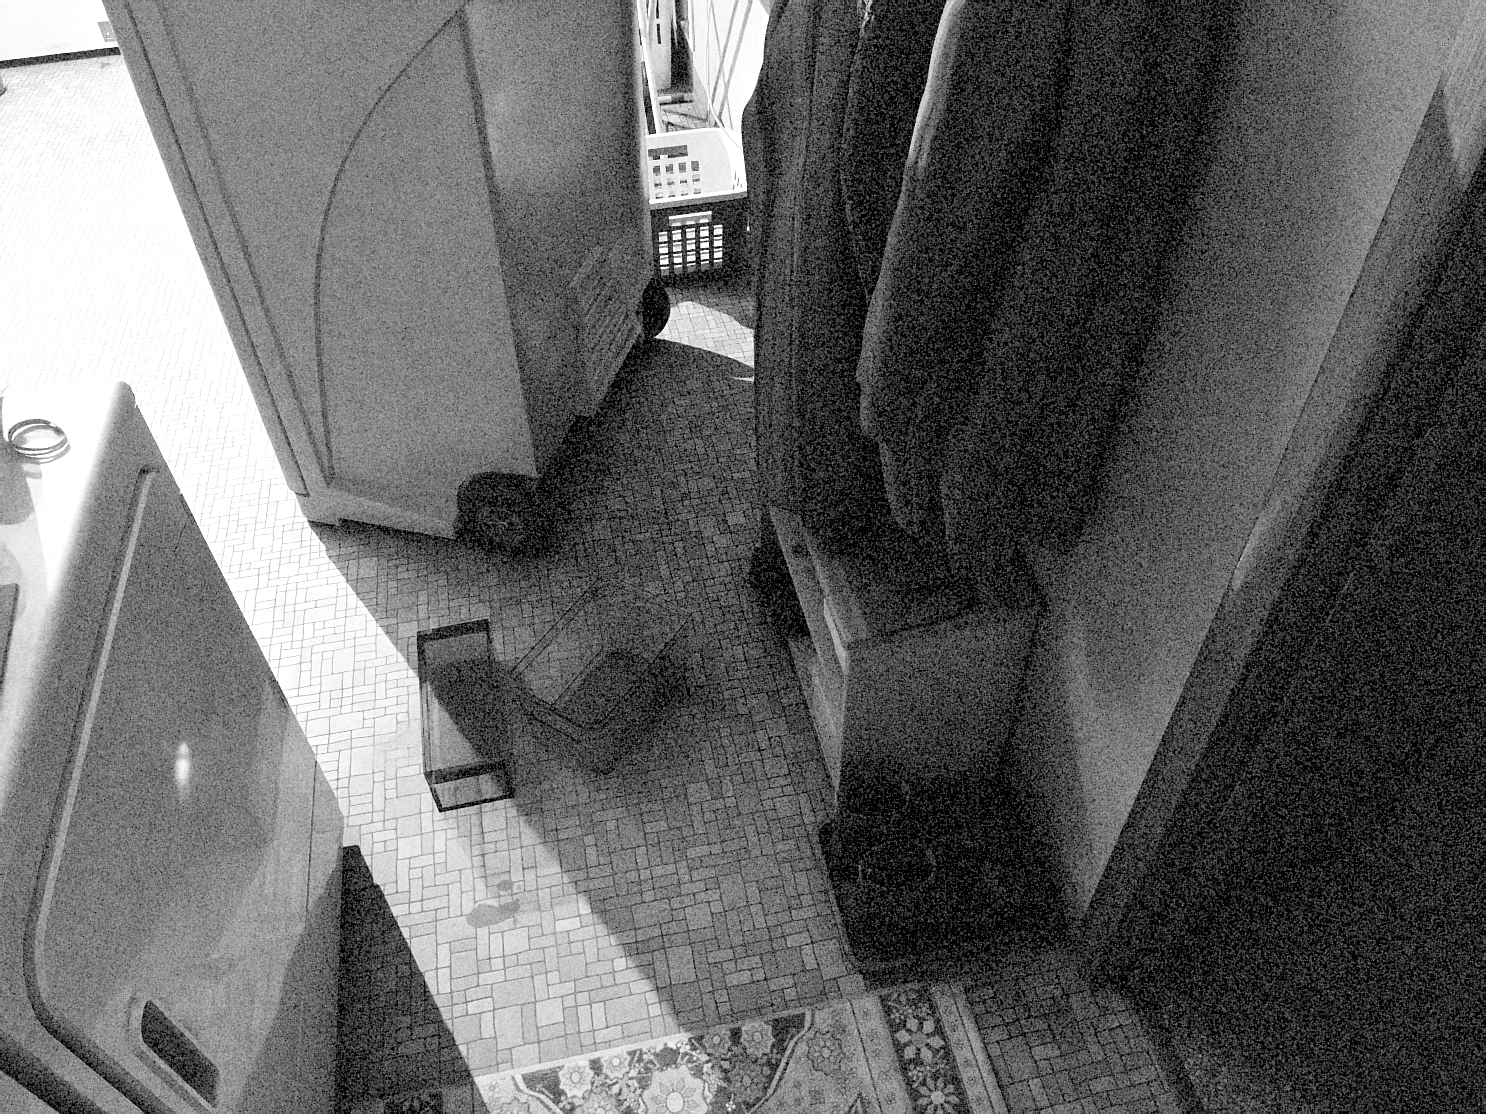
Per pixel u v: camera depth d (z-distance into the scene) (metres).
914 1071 1.530
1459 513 1.159
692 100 3.797
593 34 2.045
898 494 1.349
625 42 2.196
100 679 0.994
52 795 0.889
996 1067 1.536
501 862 1.777
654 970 1.646
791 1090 1.516
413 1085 1.535
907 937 1.636
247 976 1.224
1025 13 0.888
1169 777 1.256
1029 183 1.032
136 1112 0.934
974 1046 1.550
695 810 1.837
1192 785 1.234
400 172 1.710
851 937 1.672
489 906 1.722
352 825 1.830
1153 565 1.242
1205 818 1.290
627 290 2.448
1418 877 1.719
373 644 2.106
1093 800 1.508
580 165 2.101
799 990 1.620
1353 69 0.817
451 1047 1.572
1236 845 1.363
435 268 1.825
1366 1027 1.558
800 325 1.401
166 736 1.116
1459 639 1.346
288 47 1.585
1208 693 1.144
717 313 2.869
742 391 2.634
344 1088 1.534
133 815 1.010
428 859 1.783
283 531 2.330
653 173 3.185
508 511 2.147
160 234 3.236
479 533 2.217
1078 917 1.619
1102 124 0.948
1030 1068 1.534
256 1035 1.219
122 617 1.059
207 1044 1.084
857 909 1.606
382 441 2.155
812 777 1.878
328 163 1.709
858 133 1.157
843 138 1.171
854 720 1.654
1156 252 1.053
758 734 1.942
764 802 1.845
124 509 1.127
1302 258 0.910
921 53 1.108
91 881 0.910
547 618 2.143
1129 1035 1.562
